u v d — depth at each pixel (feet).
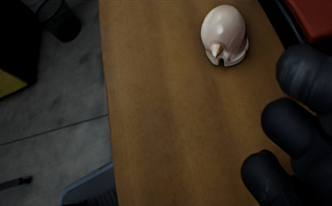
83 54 4.548
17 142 4.164
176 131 0.531
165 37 0.639
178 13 0.661
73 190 2.696
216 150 0.495
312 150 0.168
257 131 0.491
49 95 4.369
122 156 0.538
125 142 0.549
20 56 4.106
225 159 0.484
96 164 3.618
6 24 3.880
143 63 0.623
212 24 0.510
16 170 3.925
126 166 0.527
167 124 0.542
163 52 0.622
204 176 0.481
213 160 0.489
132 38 0.664
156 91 0.582
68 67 4.515
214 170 0.481
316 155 0.164
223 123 0.514
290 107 0.195
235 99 0.528
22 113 4.400
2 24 3.799
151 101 0.575
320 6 0.418
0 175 3.963
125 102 0.590
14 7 4.207
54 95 4.337
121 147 0.547
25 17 4.468
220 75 0.559
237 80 0.544
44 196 3.595
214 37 0.512
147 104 0.574
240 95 0.529
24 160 3.965
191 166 0.495
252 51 0.564
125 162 0.531
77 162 3.704
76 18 4.655
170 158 0.511
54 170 3.742
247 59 0.559
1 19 3.820
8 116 4.488
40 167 3.827
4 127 4.401
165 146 0.524
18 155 4.042
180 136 0.525
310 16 0.415
